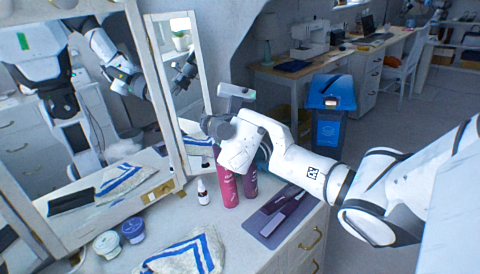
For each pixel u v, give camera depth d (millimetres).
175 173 827
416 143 2295
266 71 2041
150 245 709
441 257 72
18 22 454
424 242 82
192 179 966
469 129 229
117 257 684
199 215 791
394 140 2361
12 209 593
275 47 2405
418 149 2218
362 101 2599
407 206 300
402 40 2937
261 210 663
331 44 2596
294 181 438
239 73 2199
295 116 2064
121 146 675
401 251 1427
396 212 305
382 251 1436
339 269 1368
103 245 664
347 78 1599
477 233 69
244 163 482
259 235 710
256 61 2293
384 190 341
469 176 91
